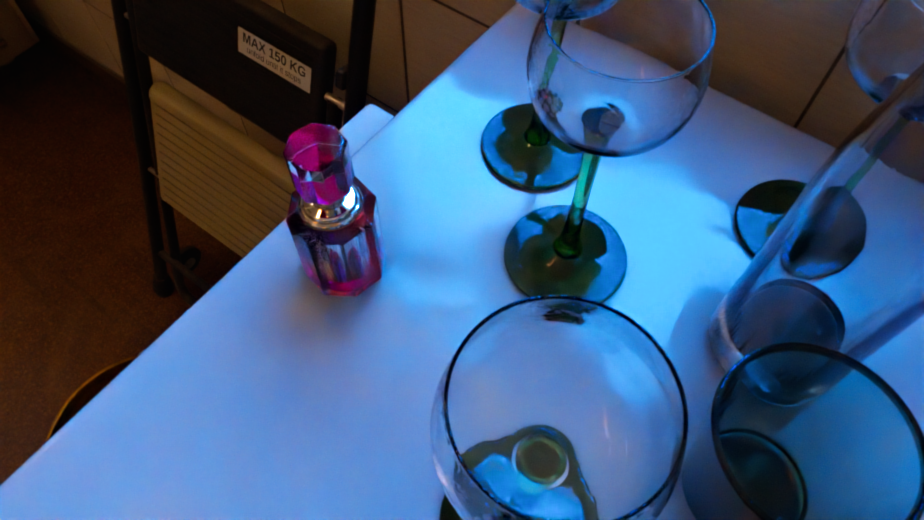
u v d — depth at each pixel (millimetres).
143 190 1093
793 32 475
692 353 370
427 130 450
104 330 1241
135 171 1429
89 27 1359
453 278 393
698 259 401
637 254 402
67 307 1265
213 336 373
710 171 434
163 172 1020
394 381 361
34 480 333
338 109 740
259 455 340
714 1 495
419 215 415
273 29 728
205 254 1326
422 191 425
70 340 1231
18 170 1428
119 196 1395
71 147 1461
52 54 1604
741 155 441
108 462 338
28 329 1241
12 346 1224
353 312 381
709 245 406
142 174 1068
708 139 448
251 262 398
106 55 1416
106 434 345
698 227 412
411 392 358
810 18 461
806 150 444
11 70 1558
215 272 1305
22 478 334
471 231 410
